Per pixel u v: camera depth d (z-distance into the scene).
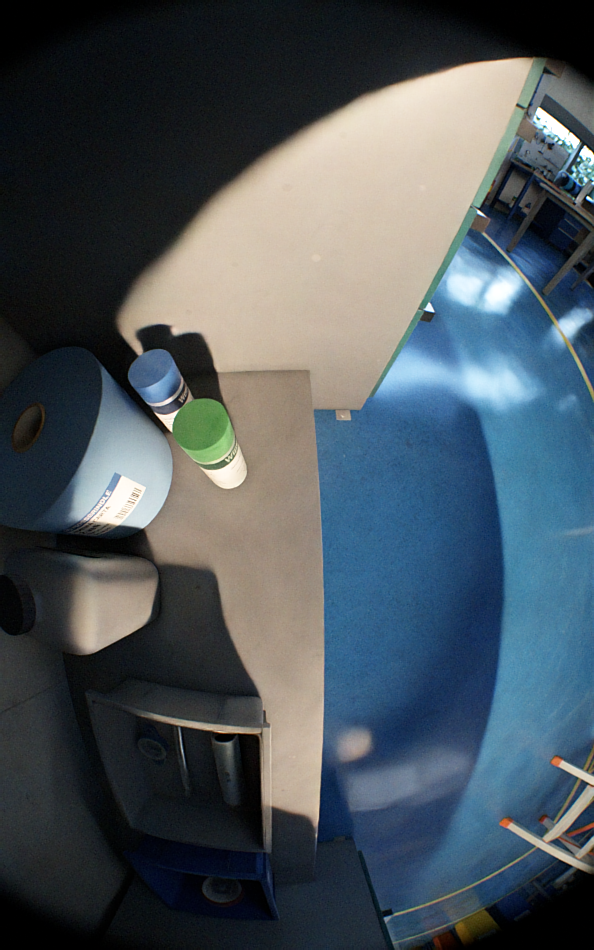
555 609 0.546
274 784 0.309
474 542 0.618
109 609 0.259
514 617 0.553
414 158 0.118
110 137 0.079
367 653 0.550
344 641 0.559
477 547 0.614
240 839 0.190
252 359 0.496
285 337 0.437
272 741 0.345
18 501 0.218
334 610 0.580
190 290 0.317
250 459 0.483
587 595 0.545
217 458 0.316
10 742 0.160
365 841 0.316
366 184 0.163
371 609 0.580
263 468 0.479
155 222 0.199
